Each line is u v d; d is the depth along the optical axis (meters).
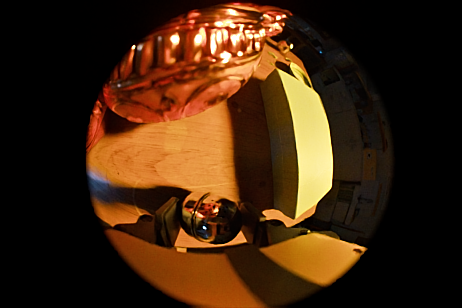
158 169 0.094
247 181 0.139
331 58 0.676
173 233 0.052
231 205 0.079
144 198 0.083
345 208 0.743
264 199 0.151
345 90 0.702
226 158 0.128
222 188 0.125
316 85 1.191
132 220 0.068
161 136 0.096
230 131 0.130
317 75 1.104
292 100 0.112
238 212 0.079
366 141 0.709
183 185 0.107
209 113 0.119
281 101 0.117
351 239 0.598
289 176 0.124
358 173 0.659
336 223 1.081
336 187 0.945
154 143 0.092
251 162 0.142
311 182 0.126
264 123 0.152
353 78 0.543
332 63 0.744
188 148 0.110
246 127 0.140
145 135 0.086
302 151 0.115
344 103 0.790
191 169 0.111
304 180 0.117
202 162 0.116
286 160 0.127
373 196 0.511
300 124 0.115
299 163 0.112
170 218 0.053
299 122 0.114
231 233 0.065
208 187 0.119
